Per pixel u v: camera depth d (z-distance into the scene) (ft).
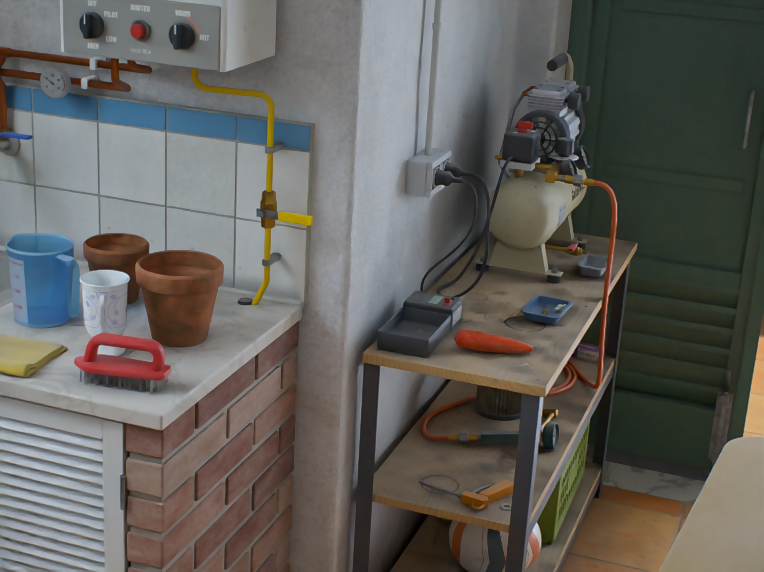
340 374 8.514
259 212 7.986
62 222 8.842
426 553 10.361
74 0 7.553
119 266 8.040
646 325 12.387
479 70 10.394
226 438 7.660
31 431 7.143
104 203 8.680
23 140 8.755
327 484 8.793
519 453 8.480
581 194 10.802
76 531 7.243
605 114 11.951
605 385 11.249
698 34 11.458
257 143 8.159
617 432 12.773
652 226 12.109
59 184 8.758
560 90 10.193
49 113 8.620
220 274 7.539
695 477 12.481
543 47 11.224
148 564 7.124
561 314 9.294
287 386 8.450
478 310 9.488
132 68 7.931
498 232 10.001
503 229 9.962
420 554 10.342
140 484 6.969
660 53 11.619
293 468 8.748
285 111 8.087
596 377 11.129
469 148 10.517
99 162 8.606
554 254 10.846
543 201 9.851
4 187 8.922
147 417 6.771
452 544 9.940
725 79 11.492
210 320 7.684
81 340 7.615
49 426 7.079
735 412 12.277
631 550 11.154
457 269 10.343
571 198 10.409
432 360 8.555
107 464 7.014
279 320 8.088
